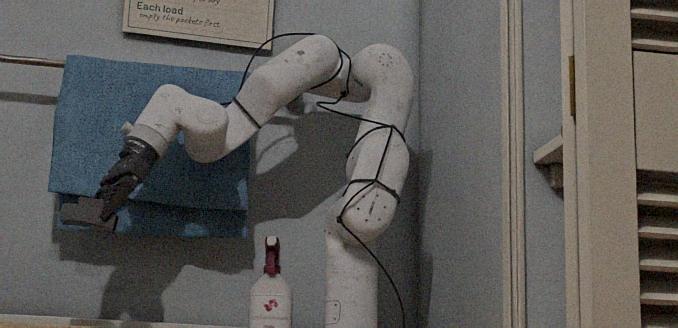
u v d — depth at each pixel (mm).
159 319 2753
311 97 2939
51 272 2725
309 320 2824
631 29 1466
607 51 1395
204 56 2904
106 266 2753
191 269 2792
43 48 2828
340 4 3005
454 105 2756
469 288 2583
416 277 2899
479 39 2641
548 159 2331
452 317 2664
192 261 2796
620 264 1343
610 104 1381
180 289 2777
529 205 2341
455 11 2798
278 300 2644
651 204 1368
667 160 1381
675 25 1472
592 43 1393
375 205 2546
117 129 2698
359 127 2708
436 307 2763
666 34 1440
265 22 2930
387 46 2685
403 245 2909
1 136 2765
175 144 2727
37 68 2815
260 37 2920
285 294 2651
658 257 1365
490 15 2592
